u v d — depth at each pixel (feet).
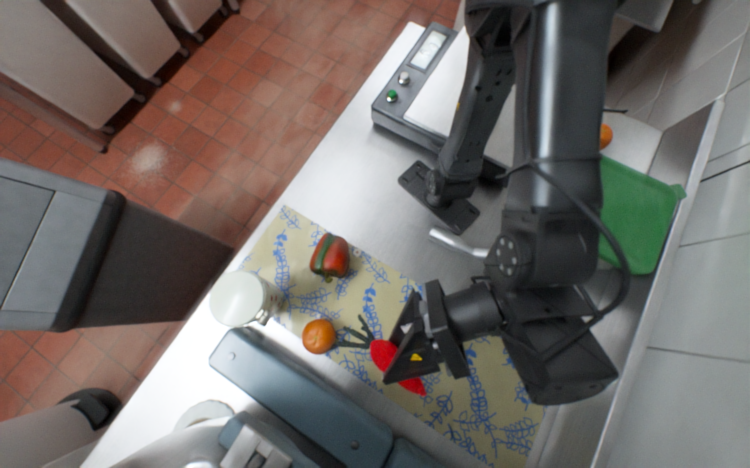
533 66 0.670
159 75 5.160
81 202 2.070
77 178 4.618
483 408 1.609
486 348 1.695
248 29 5.428
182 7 4.622
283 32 5.397
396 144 2.084
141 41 4.372
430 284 1.149
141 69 4.580
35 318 1.866
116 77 4.334
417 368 1.042
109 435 1.603
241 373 1.530
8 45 3.255
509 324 0.854
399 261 1.848
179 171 4.623
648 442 1.226
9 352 3.903
